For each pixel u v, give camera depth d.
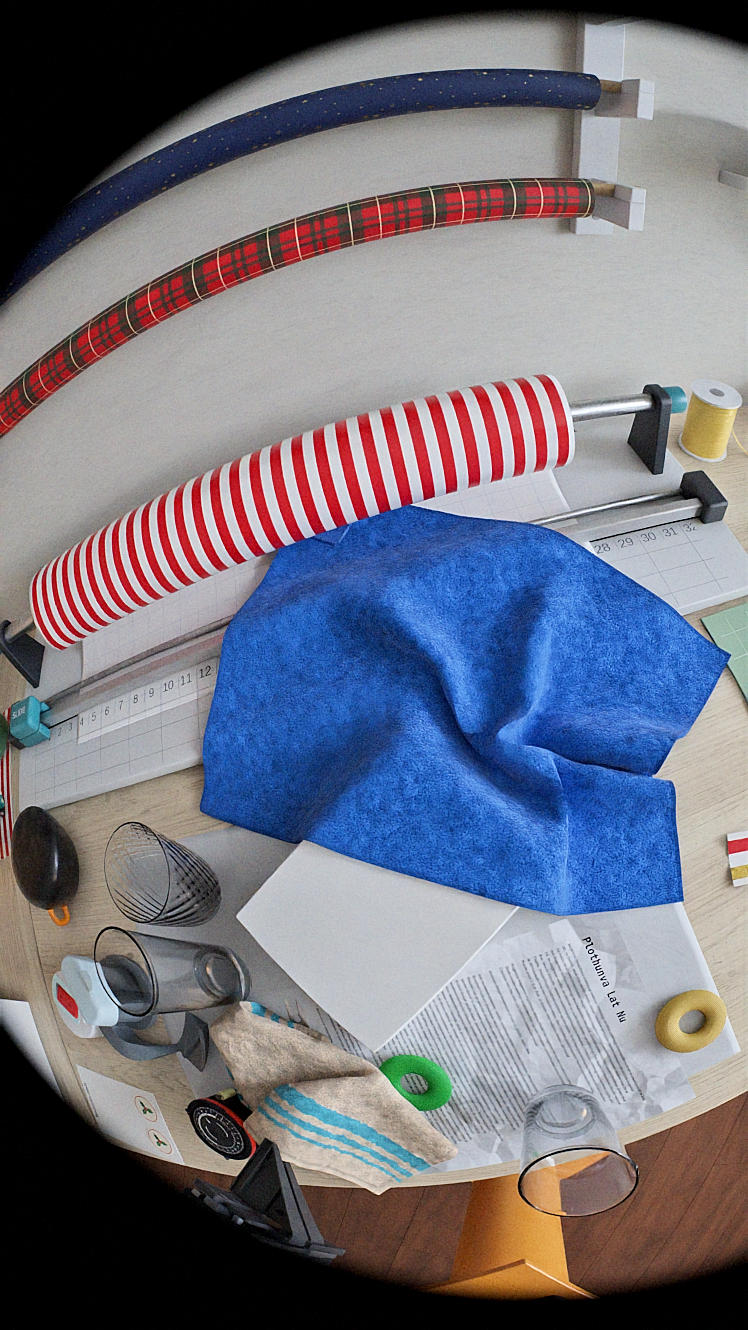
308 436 0.406
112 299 0.253
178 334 0.342
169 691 0.425
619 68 0.194
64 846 0.316
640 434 0.554
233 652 0.425
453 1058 0.301
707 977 0.335
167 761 0.390
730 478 0.601
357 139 0.237
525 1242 0.256
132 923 0.323
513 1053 0.305
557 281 0.470
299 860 0.347
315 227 0.268
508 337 0.524
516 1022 0.320
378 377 0.512
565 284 0.476
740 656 0.474
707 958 0.343
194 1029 0.268
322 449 0.400
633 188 0.297
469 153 0.292
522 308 0.492
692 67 0.191
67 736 0.391
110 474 0.427
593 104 0.215
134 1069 0.230
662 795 0.393
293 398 0.487
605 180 0.323
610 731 0.417
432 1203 0.664
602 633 0.458
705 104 0.244
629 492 0.549
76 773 0.372
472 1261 0.208
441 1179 0.229
